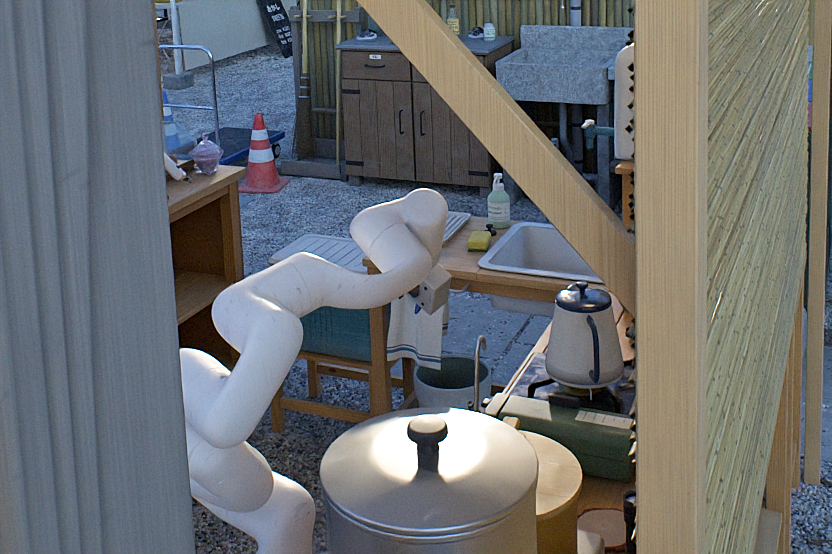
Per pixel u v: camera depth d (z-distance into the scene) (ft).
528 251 10.952
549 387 7.005
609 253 2.669
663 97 2.398
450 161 19.605
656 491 2.563
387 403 10.530
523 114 2.740
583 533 5.523
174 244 12.484
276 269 4.942
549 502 4.933
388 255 5.192
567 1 20.010
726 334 4.463
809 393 10.173
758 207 5.627
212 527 10.043
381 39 20.528
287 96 29.145
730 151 4.461
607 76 17.960
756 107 5.479
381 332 10.399
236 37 34.070
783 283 7.325
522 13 20.406
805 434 10.254
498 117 2.731
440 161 19.688
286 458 11.133
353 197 19.938
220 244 12.209
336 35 22.147
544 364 7.328
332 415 11.355
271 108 27.830
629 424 6.345
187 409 4.618
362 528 3.475
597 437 6.273
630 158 9.296
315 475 10.817
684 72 2.369
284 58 34.983
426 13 2.770
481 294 15.203
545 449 5.380
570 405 6.552
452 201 19.471
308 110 21.730
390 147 20.069
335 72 22.329
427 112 19.631
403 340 10.093
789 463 8.961
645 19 2.385
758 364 5.758
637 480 2.584
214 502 5.038
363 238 5.294
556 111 20.448
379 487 3.574
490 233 10.558
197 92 30.232
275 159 22.825
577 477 5.124
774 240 6.548
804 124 9.228
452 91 2.772
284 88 30.378
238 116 27.011
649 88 2.408
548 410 6.548
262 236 18.041
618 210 18.624
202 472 4.792
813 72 9.678
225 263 12.047
